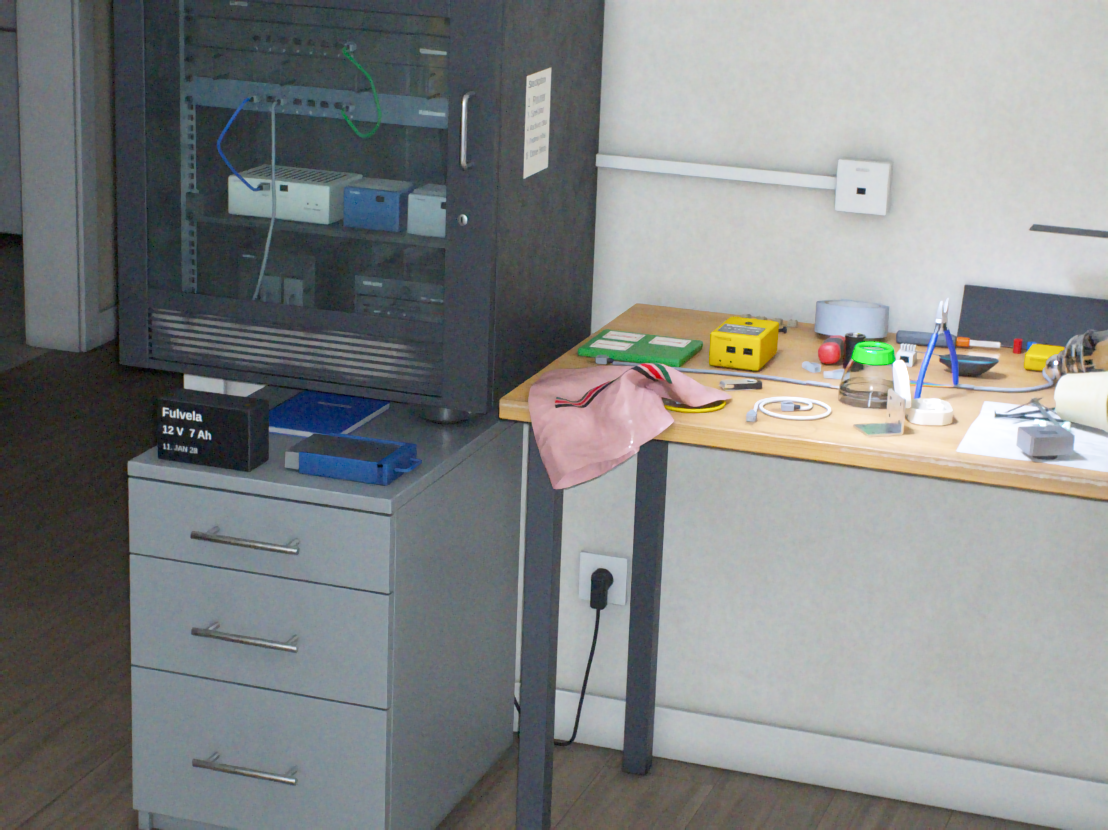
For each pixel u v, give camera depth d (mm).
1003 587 3742
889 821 3805
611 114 3755
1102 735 3751
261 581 3473
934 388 3364
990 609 3758
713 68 3681
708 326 3662
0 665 4284
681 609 3935
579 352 3460
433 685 3629
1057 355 3396
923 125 3597
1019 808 3813
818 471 3794
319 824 3548
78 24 6105
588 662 3978
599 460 3133
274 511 3435
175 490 3481
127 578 4730
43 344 6375
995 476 3030
